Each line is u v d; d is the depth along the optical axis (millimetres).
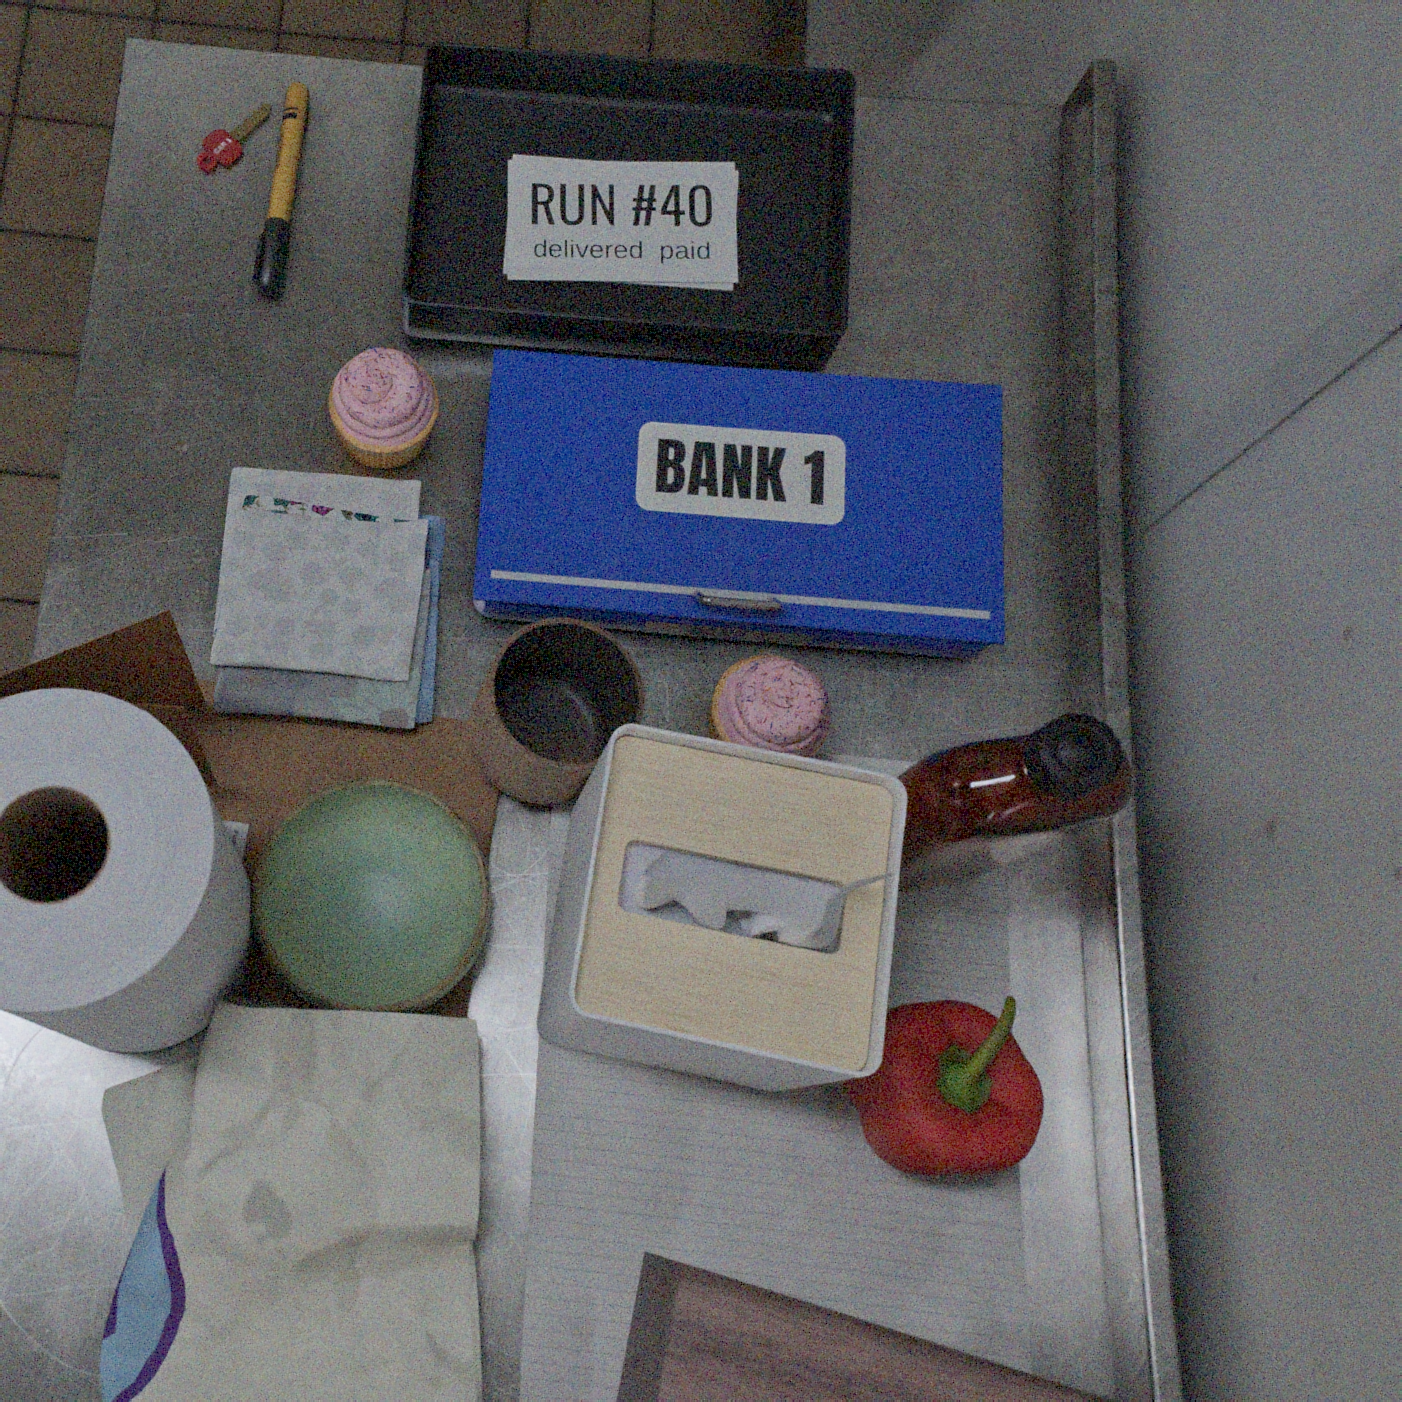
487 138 969
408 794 802
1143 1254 754
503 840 846
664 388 887
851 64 1658
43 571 1846
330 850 818
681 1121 805
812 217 955
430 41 2064
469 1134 741
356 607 871
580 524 862
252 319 936
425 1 2081
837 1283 784
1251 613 755
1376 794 652
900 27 1484
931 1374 680
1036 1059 817
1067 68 1060
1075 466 897
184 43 991
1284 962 705
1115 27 991
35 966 593
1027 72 1133
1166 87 910
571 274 940
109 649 731
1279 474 744
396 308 940
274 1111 731
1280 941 709
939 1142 735
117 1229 788
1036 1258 789
